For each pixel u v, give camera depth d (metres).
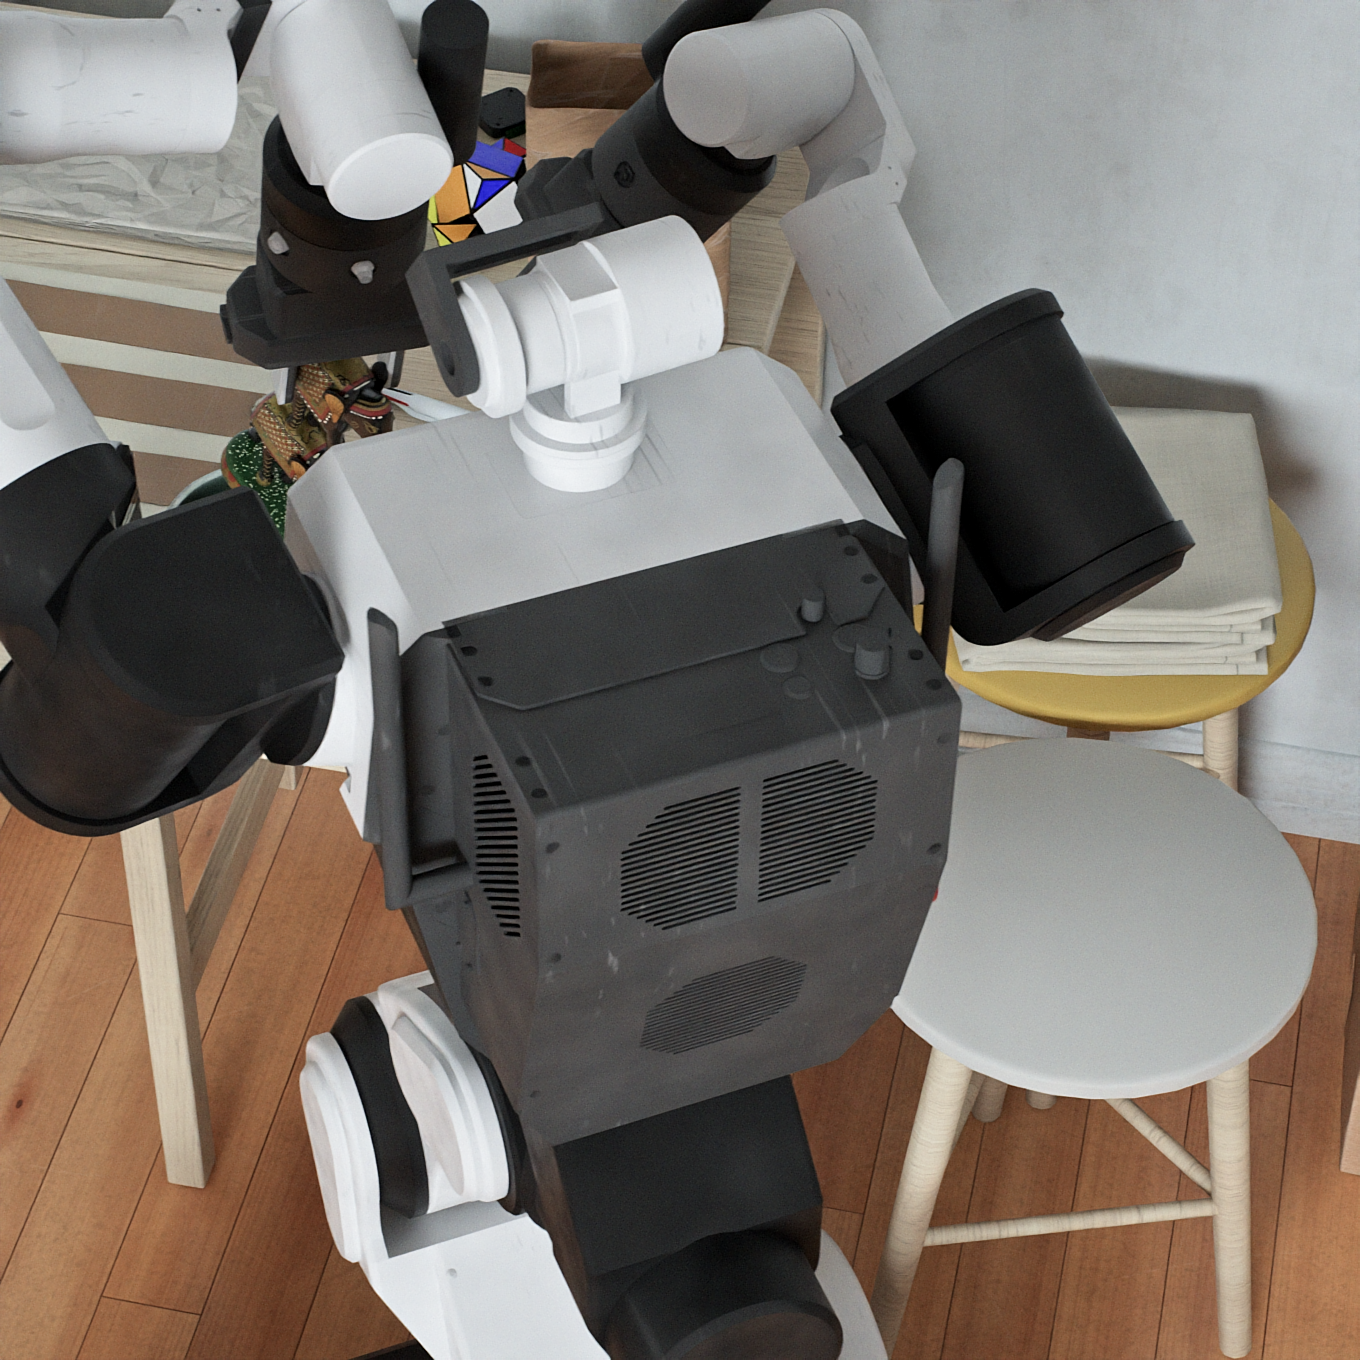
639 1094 1.699
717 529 1.605
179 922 2.662
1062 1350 2.777
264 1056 2.971
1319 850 3.160
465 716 1.552
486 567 1.584
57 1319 2.781
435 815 1.623
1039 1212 2.871
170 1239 2.837
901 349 1.990
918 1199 2.590
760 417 1.662
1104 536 1.663
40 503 1.557
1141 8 2.630
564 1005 1.580
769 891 1.568
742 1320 1.751
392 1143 2.183
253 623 1.559
